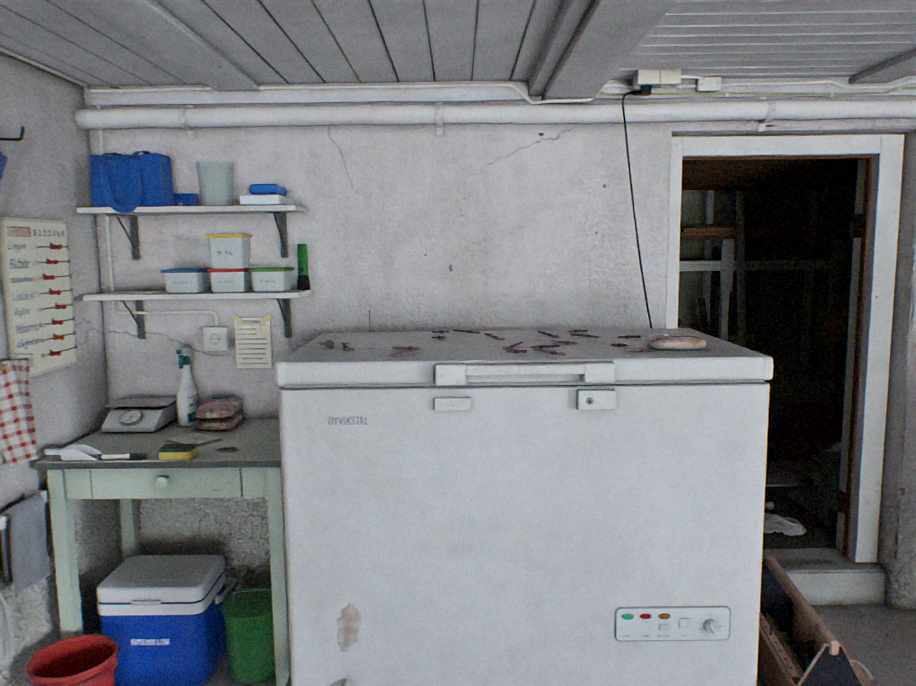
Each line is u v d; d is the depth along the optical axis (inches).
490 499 70.93
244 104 99.83
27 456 78.35
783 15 71.30
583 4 61.73
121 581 92.07
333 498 70.93
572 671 73.25
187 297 94.84
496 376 69.23
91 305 100.51
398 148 100.59
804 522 128.99
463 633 72.73
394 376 69.24
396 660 73.11
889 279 106.86
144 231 102.10
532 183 101.24
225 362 104.50
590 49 72.67
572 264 102.62
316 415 69.86
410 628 72.66
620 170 100.92
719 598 72.23
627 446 70.23
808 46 82.73
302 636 72.78
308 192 101.30
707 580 71.99
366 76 94.75
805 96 99.00
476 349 76.22
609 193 101.26
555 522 71.22
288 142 100.46
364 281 102.99
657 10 60.77
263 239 102.29
